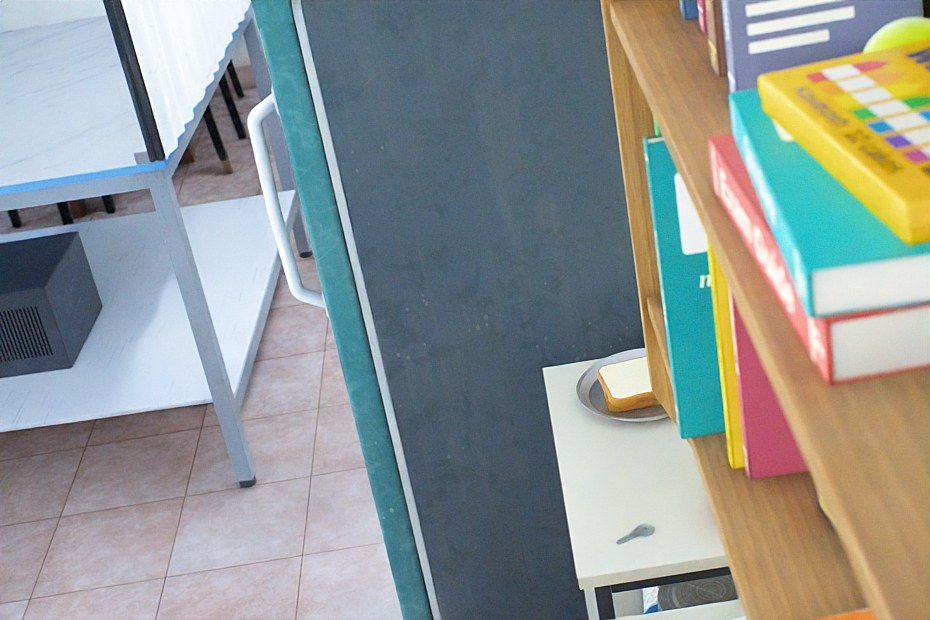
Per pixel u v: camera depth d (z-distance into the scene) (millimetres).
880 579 550
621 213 2125
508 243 2141
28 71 3778
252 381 3837
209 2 3519
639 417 1973
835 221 689
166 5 3160
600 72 2023
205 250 4078
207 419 3700
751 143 790
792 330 724
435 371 2238
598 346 2228
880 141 708
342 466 3396
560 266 2161
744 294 766
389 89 2023
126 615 3031
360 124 2046
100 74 3637
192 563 3155
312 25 1977
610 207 2119
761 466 1116
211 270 3949
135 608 3047
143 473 3521
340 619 2900
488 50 2002
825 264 653
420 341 2213
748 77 991
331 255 2140
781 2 967
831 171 734
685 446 1896
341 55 1998
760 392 1084
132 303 3847
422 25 1982
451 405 2268
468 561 2411
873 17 974
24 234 4426
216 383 3251
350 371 2233
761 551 1043
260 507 3303
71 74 3682
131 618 3019
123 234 4289
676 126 991
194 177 5278
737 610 1599
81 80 3618
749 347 1066
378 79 2016
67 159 3098
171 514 3340
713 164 873
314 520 3221
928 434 627
